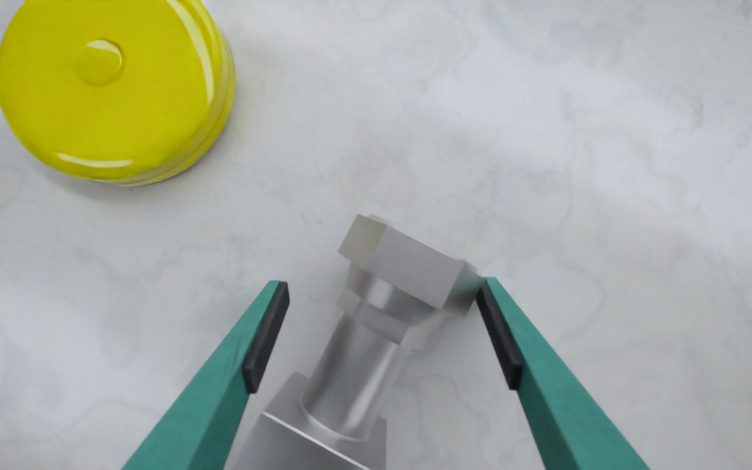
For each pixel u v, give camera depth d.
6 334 0.112
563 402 0.065
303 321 0.111
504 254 0.111
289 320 0.111
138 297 0.112
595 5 0.117
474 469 0.107
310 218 0.113
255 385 0.078
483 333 0.110
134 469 0.055
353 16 0.118
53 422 0.110
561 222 0.112
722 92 0.114
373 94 0.116
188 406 0.066
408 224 0.113
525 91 0.115
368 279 0.086
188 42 0.101
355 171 0.114
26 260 0.114
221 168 0.115
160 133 0.100
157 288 0.112
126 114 0.100
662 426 0.107
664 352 0.109
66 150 0.100
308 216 0.113
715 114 0.114
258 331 0.087
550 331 0.110
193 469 0.057
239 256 0.113
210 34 0.103
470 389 0.109
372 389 0.087
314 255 0.112
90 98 0.100
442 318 0.089
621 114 0.114
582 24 0.116
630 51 0.115
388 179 0.114
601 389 0.108
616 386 0.108
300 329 0.111
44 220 0.114
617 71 0.115
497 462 0.107
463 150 0.114
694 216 0.111
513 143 0.114
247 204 0.114
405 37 0.117
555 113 0.114
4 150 0.116
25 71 0.101
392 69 0.116
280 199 0.114
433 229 0.112
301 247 0.113
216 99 0.103
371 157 0.114
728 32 0.115
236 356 0.077
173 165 0.106
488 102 0.115
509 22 0.117
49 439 0.110
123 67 0.101
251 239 0.113
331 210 0.113
